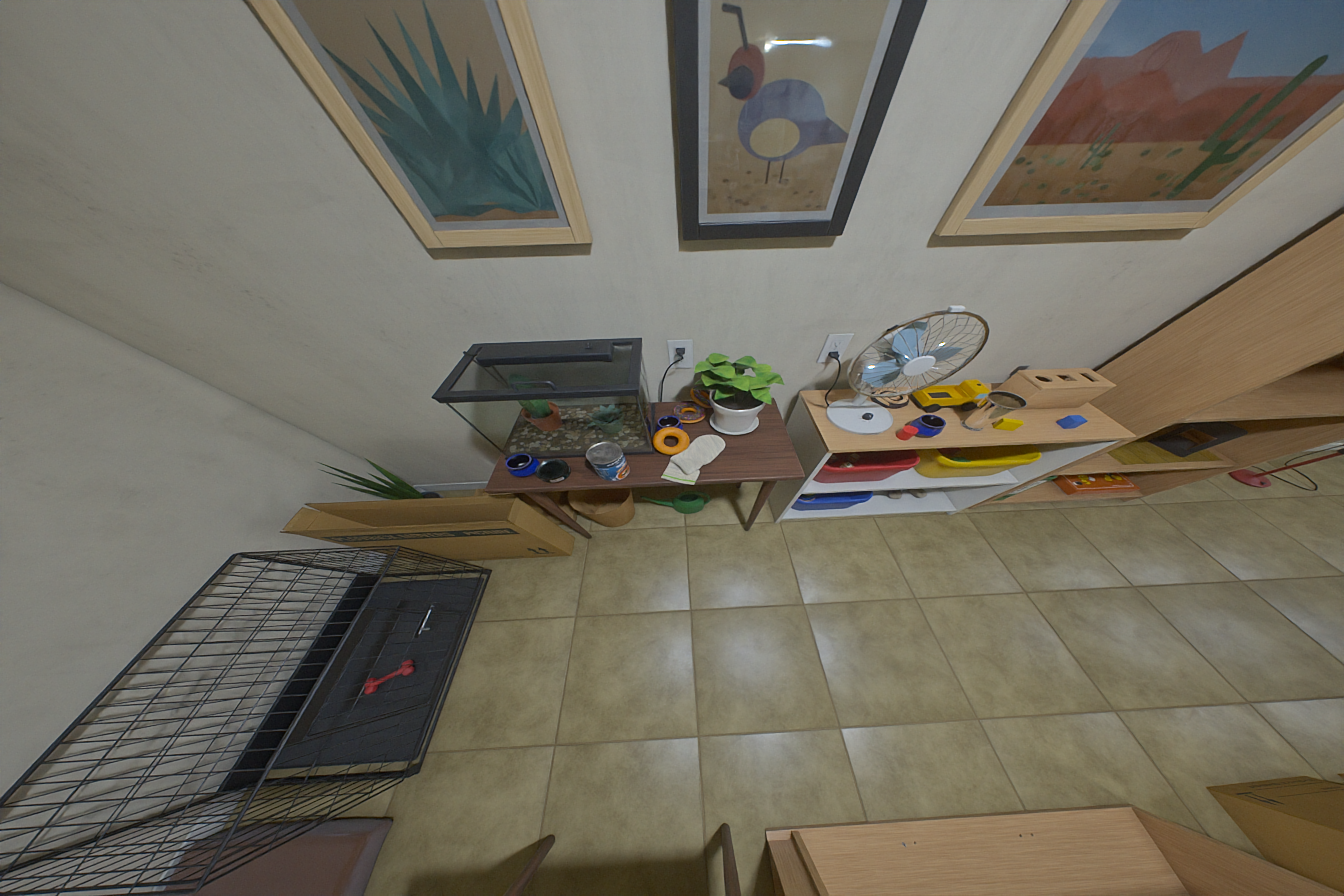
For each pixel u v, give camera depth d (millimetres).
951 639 1185
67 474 718
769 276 731
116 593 767
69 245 609
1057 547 1421
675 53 426
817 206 596
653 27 420
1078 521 1506
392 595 1315
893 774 950
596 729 1029
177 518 867
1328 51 455
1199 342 831
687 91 456
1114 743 988
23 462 671
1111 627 1204
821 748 991
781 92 465
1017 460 1066
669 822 893
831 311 823
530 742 1010
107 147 494
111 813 739
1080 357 1022
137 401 817
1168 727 1011
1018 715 1037
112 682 731
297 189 551
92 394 756
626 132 508
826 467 1061
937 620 1229
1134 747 981
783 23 411
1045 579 1327
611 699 1081
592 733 1023
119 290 689
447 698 1089
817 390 1055
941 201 614
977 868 822
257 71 436
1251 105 501
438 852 863
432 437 1248
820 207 597
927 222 646
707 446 930
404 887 825
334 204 572
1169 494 1600
